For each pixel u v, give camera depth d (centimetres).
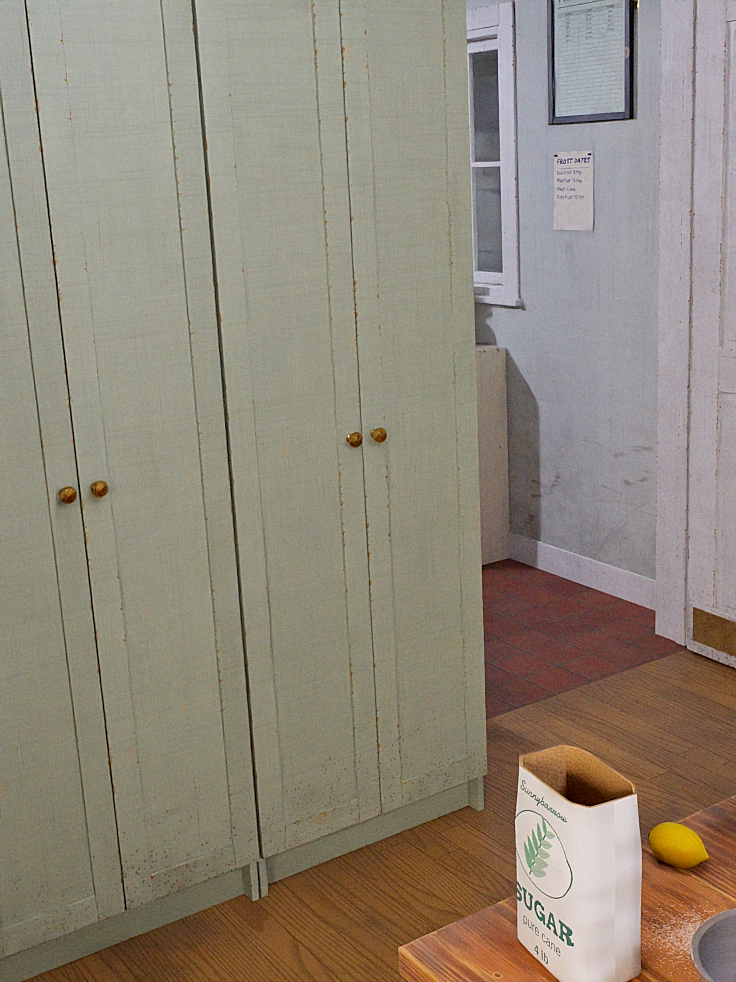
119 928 270.9
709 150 364.8
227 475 258.0
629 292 431.1
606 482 457.8
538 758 138.0
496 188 940.4
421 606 293.6
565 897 129.3
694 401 387.2
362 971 257.9
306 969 259.4
